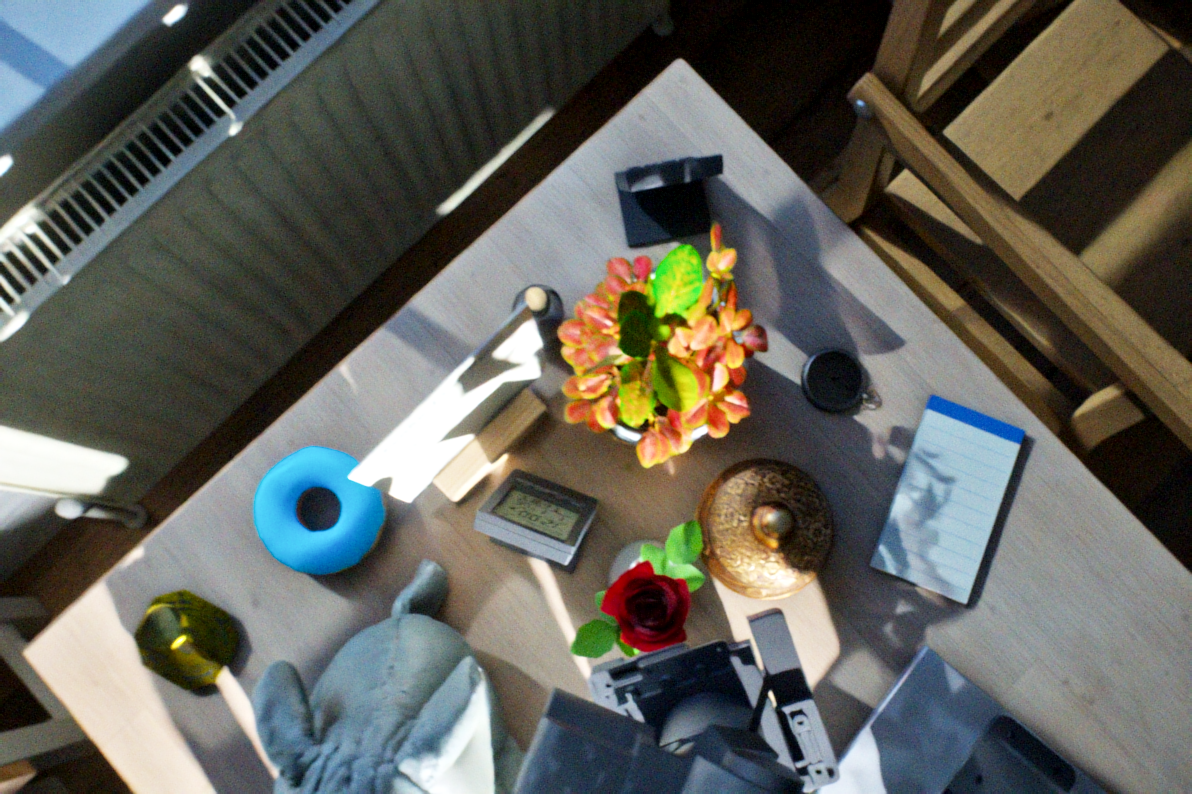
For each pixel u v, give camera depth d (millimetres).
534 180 1729
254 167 1096
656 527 899
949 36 904
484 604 891
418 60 1182
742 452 908
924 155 883
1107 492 899
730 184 942
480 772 746
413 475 820
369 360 923
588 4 1403
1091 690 876
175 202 1027
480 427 878
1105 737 870
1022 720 873
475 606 891
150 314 1162
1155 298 1102
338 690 776
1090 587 888
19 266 1028
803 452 907
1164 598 886
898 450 906
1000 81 1138
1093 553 892
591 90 1750
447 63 1237
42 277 990
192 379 1347
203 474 1665
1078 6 1149
